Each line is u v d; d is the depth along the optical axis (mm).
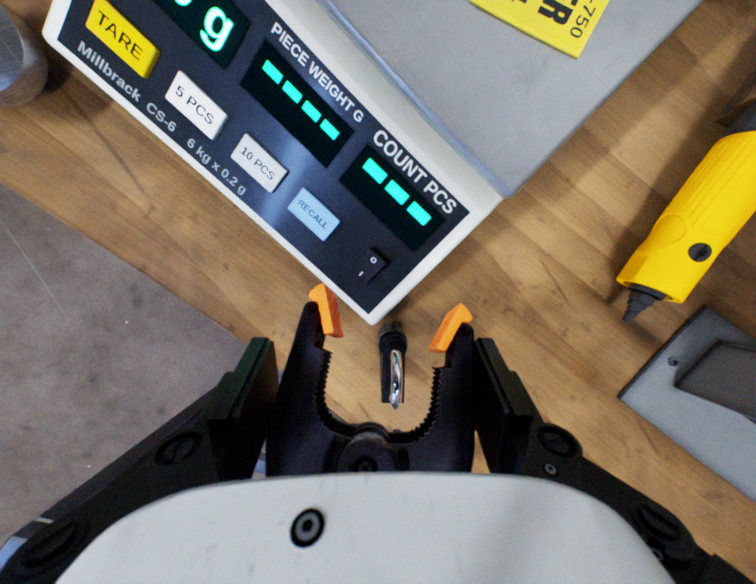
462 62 204
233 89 238
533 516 70
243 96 238
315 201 245
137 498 93
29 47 253
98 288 1184
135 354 1198
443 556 63
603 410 315
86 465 1208
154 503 72
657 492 319
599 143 304
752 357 284
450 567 62
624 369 314
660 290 272
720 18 304
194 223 293
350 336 302
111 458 1210
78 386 1195
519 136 207
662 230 282
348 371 304
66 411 1198
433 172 231
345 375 304
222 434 105
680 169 308
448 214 236
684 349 311
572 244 307
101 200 289
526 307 308
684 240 269
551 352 311
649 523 90
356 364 304
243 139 242
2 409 1190
